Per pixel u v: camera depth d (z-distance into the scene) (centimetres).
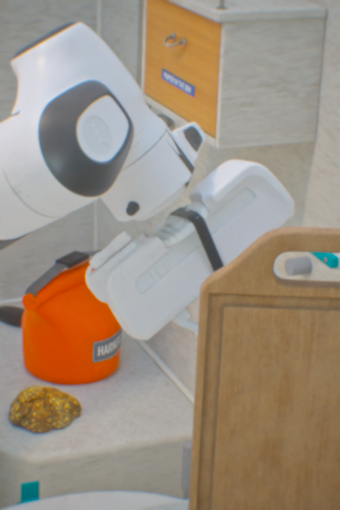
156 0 172.1
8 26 228.7
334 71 157.5
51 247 247.5
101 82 108.3
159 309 116.7
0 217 107.1
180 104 168.2
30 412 200.3
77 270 215.7
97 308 214.5
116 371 220.8
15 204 105.4
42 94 104.9
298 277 172.4
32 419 199.2
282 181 173.8
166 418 205.4
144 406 209.0
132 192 112.3
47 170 102.0
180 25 165.4
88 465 196.1
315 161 164.5
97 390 213.8
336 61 156.8
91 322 212.3
